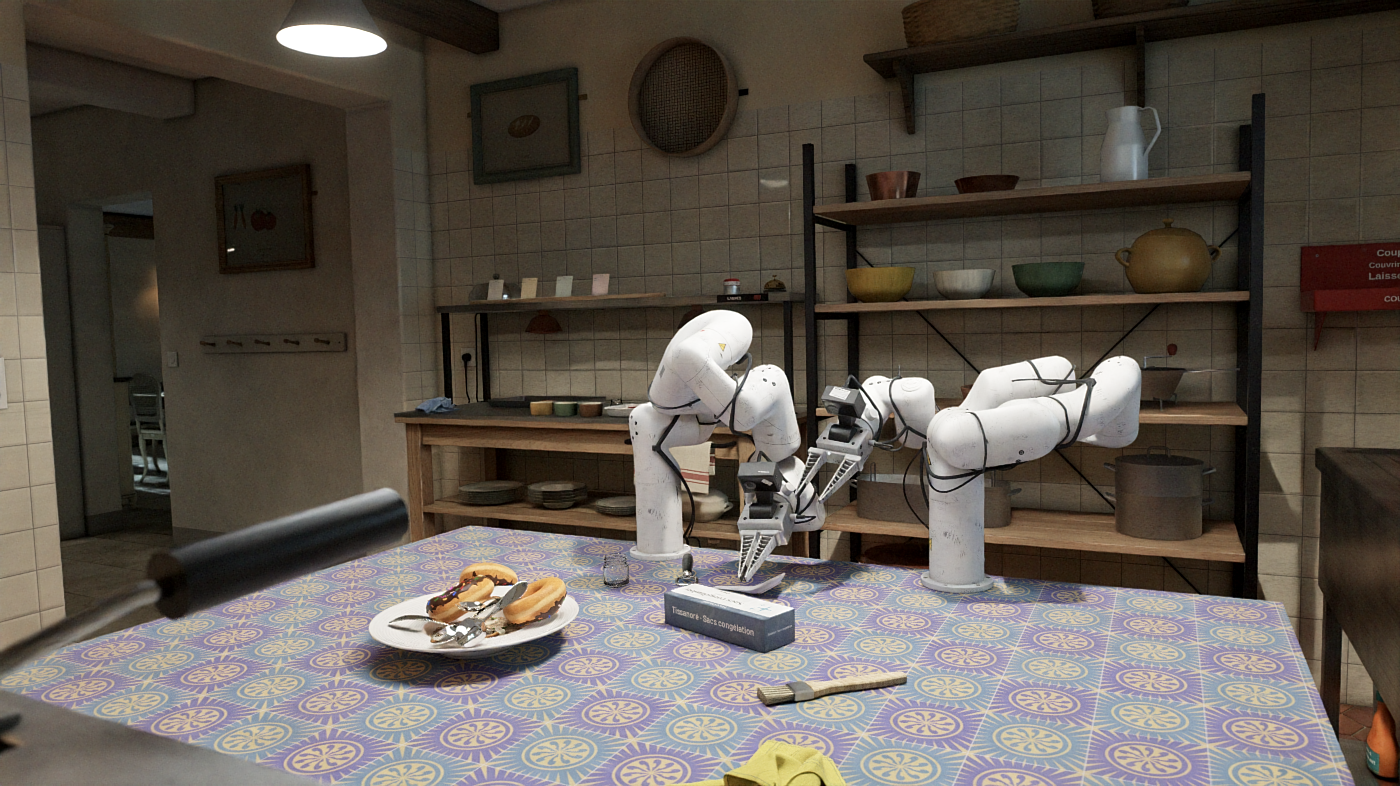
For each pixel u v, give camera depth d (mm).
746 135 3604
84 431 5711
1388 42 2687
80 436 5712
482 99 4139
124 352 10366
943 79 3259
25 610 2792
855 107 3406
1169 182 2546
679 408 1805
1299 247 2824
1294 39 2790
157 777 213
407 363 4217
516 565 1854
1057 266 2798
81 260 5683
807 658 1301
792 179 3534
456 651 1231
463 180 4235
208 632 1472
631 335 3899
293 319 4794
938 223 3303
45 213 5712
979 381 1725
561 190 4002
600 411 3371
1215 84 2891
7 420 2744
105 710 1168
